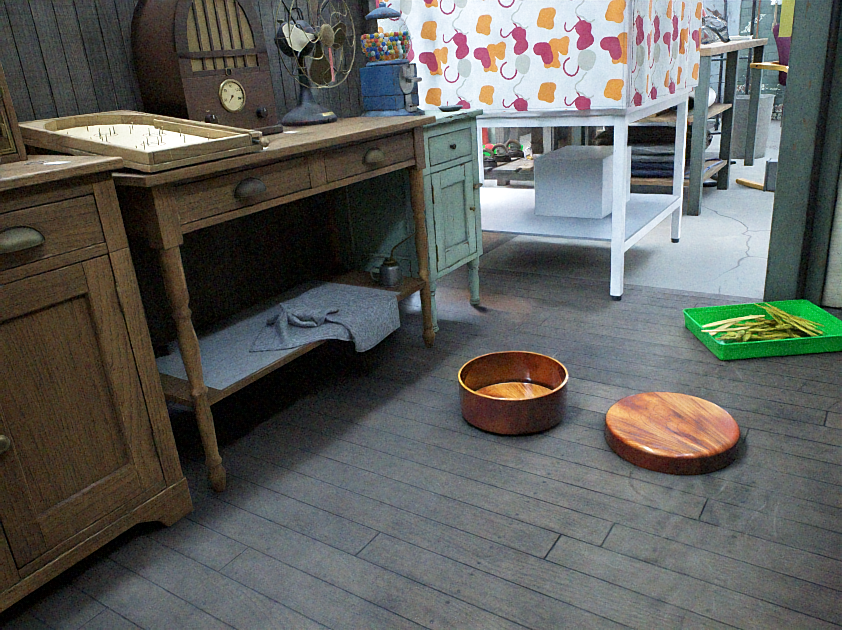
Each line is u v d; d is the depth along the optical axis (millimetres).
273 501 1588
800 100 2207
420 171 2135
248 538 1470
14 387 1218
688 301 2569
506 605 1238
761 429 1714
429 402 1981
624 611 1204
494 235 3697
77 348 1306
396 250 2422
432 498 1552
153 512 1486
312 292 2227
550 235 2729
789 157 2279
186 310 1480
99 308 1321
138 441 1435
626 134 2423
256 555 1417
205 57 1717
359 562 1373
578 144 3984
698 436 1606
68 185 1239
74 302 1288
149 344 1425
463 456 1703
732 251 3105
